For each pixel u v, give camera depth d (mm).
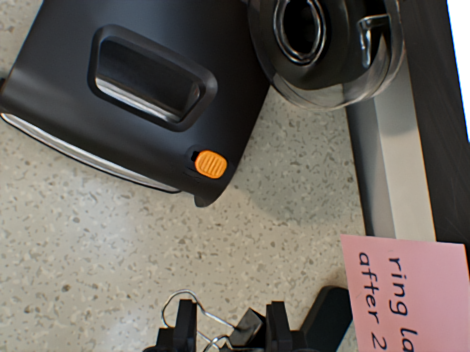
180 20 321
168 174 328
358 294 272
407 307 243
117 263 383
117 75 375
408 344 246
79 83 306
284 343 250
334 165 435
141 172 328
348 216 437
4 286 361
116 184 384
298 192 425
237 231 410
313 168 429
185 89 389
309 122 429
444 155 215
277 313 273
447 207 217
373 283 261
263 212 416
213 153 328
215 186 335
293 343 266
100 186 381
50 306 369
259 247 414
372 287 262
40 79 302
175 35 319
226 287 406
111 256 382
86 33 307
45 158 371
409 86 344
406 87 347
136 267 387
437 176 219
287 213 422
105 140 315
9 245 363
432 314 231
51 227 371
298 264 423
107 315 380
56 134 314
